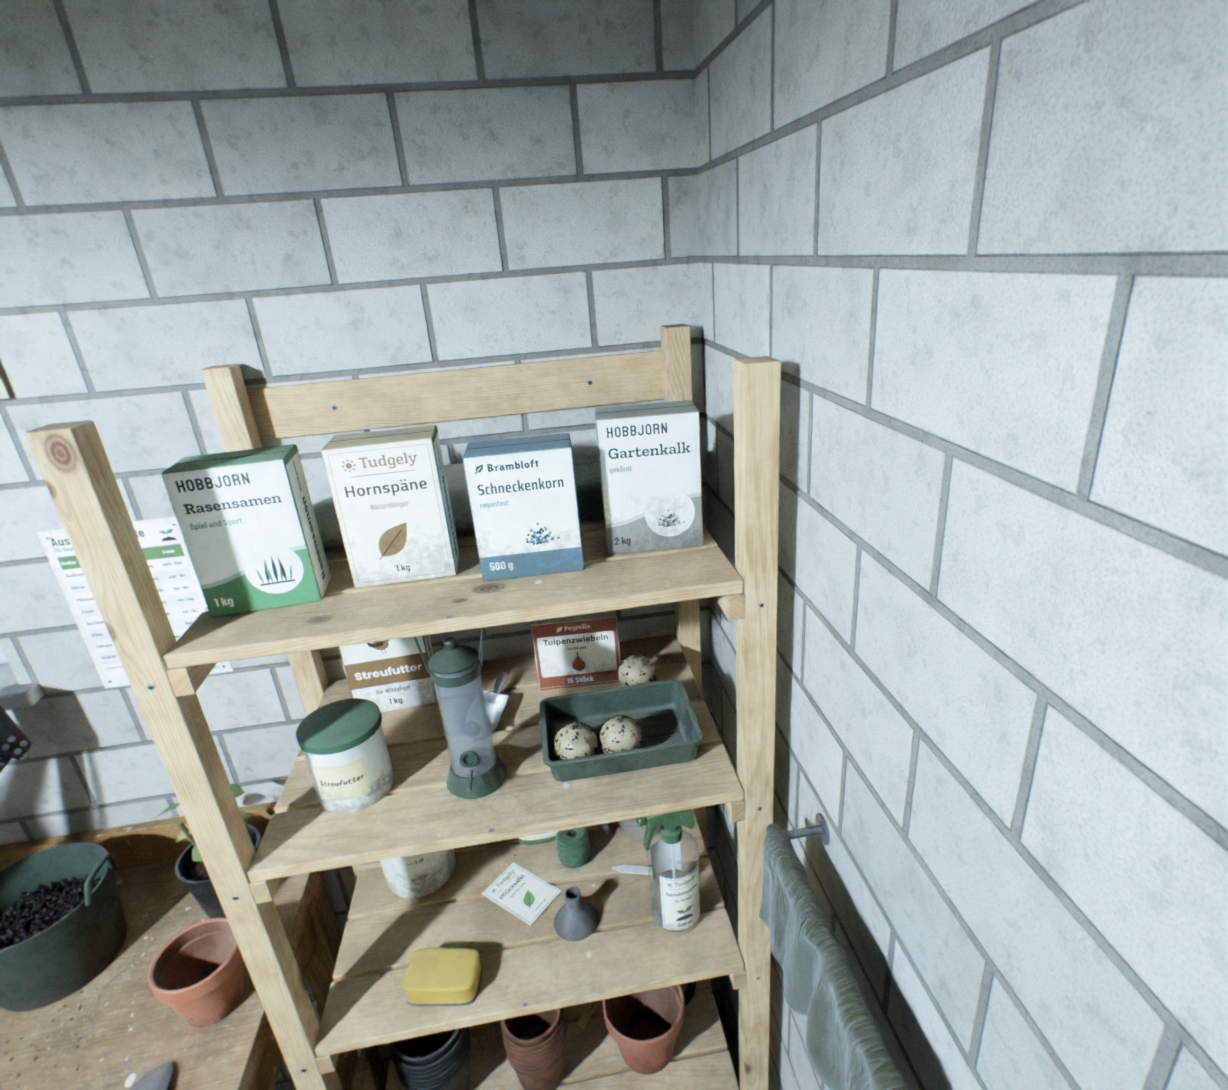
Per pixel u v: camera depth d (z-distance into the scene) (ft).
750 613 2.716
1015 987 1.634
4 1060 3.333
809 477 2.500
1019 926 1.589
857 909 2.544
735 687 3.958
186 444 3.540
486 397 3.656
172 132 3.053
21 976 3.430
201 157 3.101
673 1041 4.133
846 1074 2.144
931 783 1.902
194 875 3.885
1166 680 1.121
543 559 2.799
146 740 4.125
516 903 3.916
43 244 3.136
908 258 1.701
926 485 1.748
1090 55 1.123
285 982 3.076
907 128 1.638
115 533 2.258
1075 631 1.304
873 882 2.371
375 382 3.544
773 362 2.359
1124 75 1.067
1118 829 1.260
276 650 2.483
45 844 4.213
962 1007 1.887
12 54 2.880
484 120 3.209
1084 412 1.219
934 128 1.538
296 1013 3.154
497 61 3.132
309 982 4.660
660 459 2.818
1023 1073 1.648
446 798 3.147
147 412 3.457
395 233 3.327
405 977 3.430
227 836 2.740
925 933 2.043
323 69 3.048
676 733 3.439
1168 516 1.081
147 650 2.404
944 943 1.939
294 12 2.962
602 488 2.852
